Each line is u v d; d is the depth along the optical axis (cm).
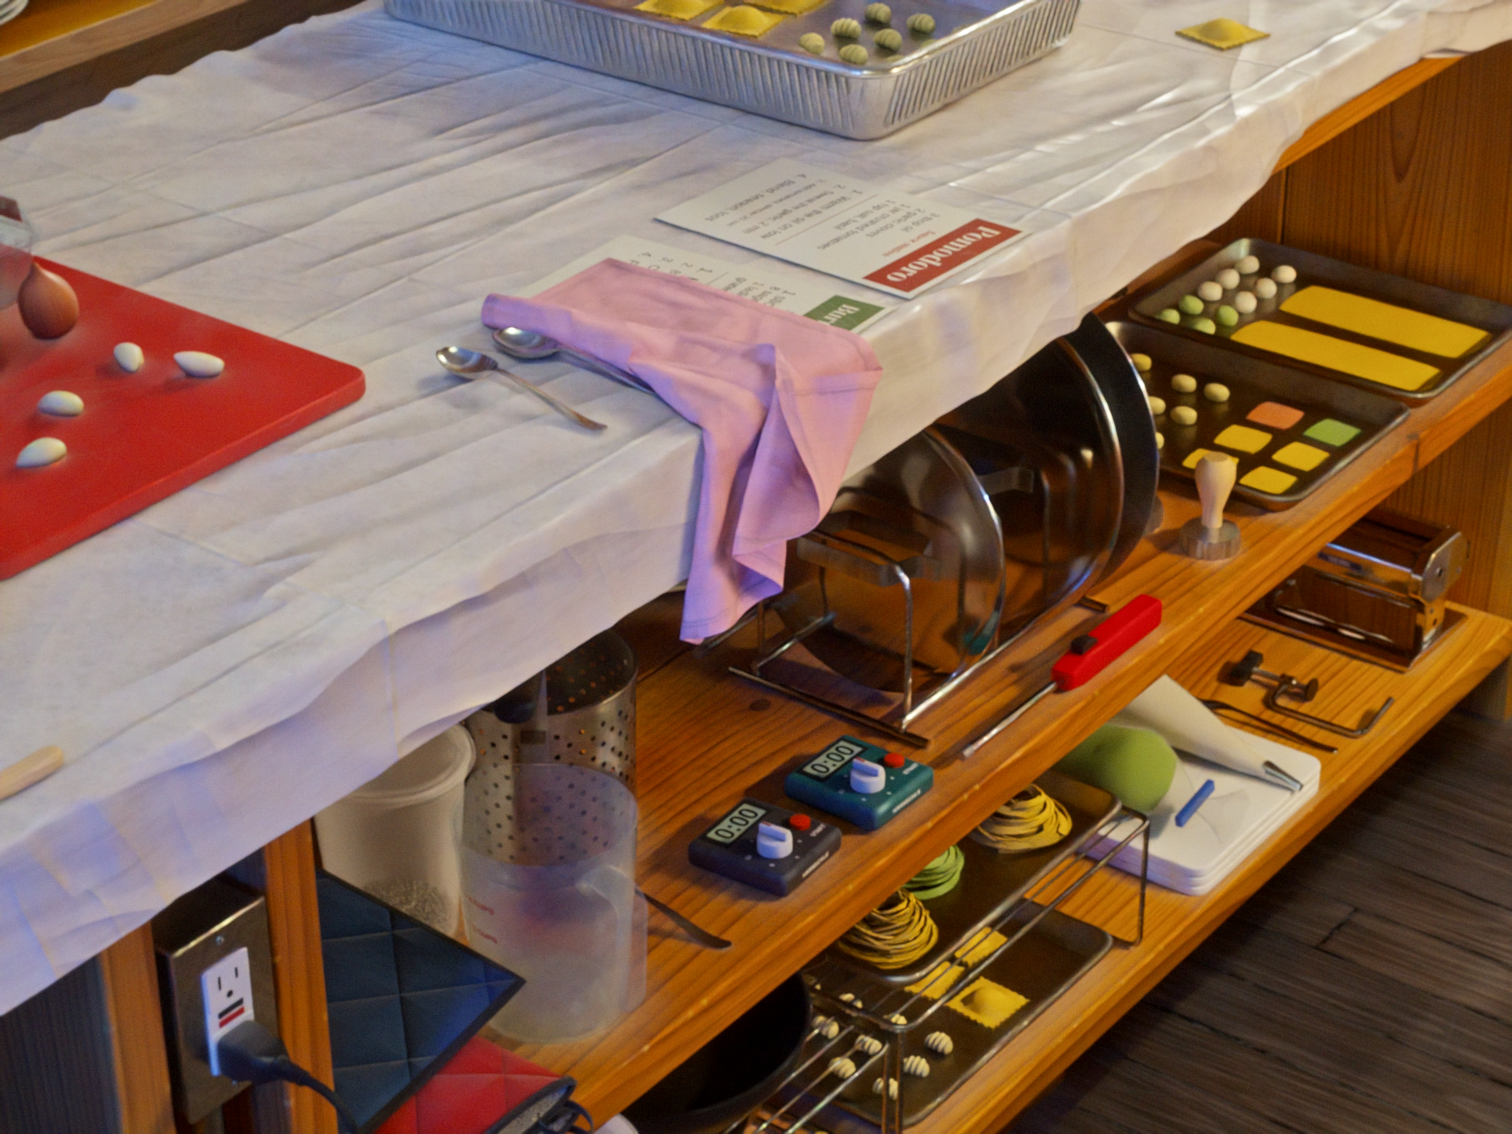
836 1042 262.6
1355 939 296.5
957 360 206.7
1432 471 322.6
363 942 207.0
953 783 237.9
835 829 228.7
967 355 207.0
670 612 260.9
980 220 213.2
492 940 206.5
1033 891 282.0
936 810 234.7
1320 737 304.2
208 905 171.6
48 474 178.9
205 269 207.5
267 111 232.9
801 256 208.0
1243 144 231.1
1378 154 312.0
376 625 166.4
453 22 245.6
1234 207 232.9
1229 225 326.0
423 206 216.6
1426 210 311.1
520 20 240.4
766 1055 237.2
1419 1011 286.7
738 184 219.1
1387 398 289.4
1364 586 326.9
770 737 243.8
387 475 181.4
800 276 205.8
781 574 190.0
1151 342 302.8
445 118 231.3
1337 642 317.8
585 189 219.1
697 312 199.6
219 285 205.2
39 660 163.4
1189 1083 277.8
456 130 229.2
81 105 396.7
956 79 230.9
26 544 171.6
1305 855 308.8
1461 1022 285.2
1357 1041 282.9
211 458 180.9
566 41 238.7
